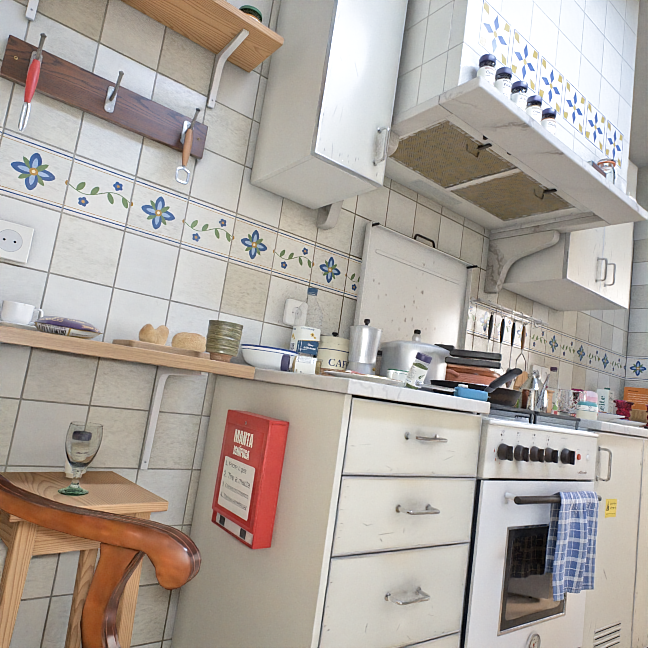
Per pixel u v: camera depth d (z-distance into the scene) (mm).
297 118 1363
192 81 1422
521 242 2142
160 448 1352
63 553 1206
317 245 1684
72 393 1222
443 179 1845
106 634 599
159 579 583
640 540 1834
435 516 1150
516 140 1423
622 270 2345
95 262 1259
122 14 1307
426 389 1584
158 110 1338
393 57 1438
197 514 1375
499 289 2217
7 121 1149
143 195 1334
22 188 1165
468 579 1220
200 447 1421
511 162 1641
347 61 1332
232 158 1496
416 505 1112
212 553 1273
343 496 985
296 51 1444
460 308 2096
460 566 1202
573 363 2735
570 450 1460
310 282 1664
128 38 1316
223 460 1215
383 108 1410
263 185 1520
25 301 1165
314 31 1382
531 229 2112
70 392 1220
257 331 1539
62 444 1208
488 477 1251
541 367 2516
